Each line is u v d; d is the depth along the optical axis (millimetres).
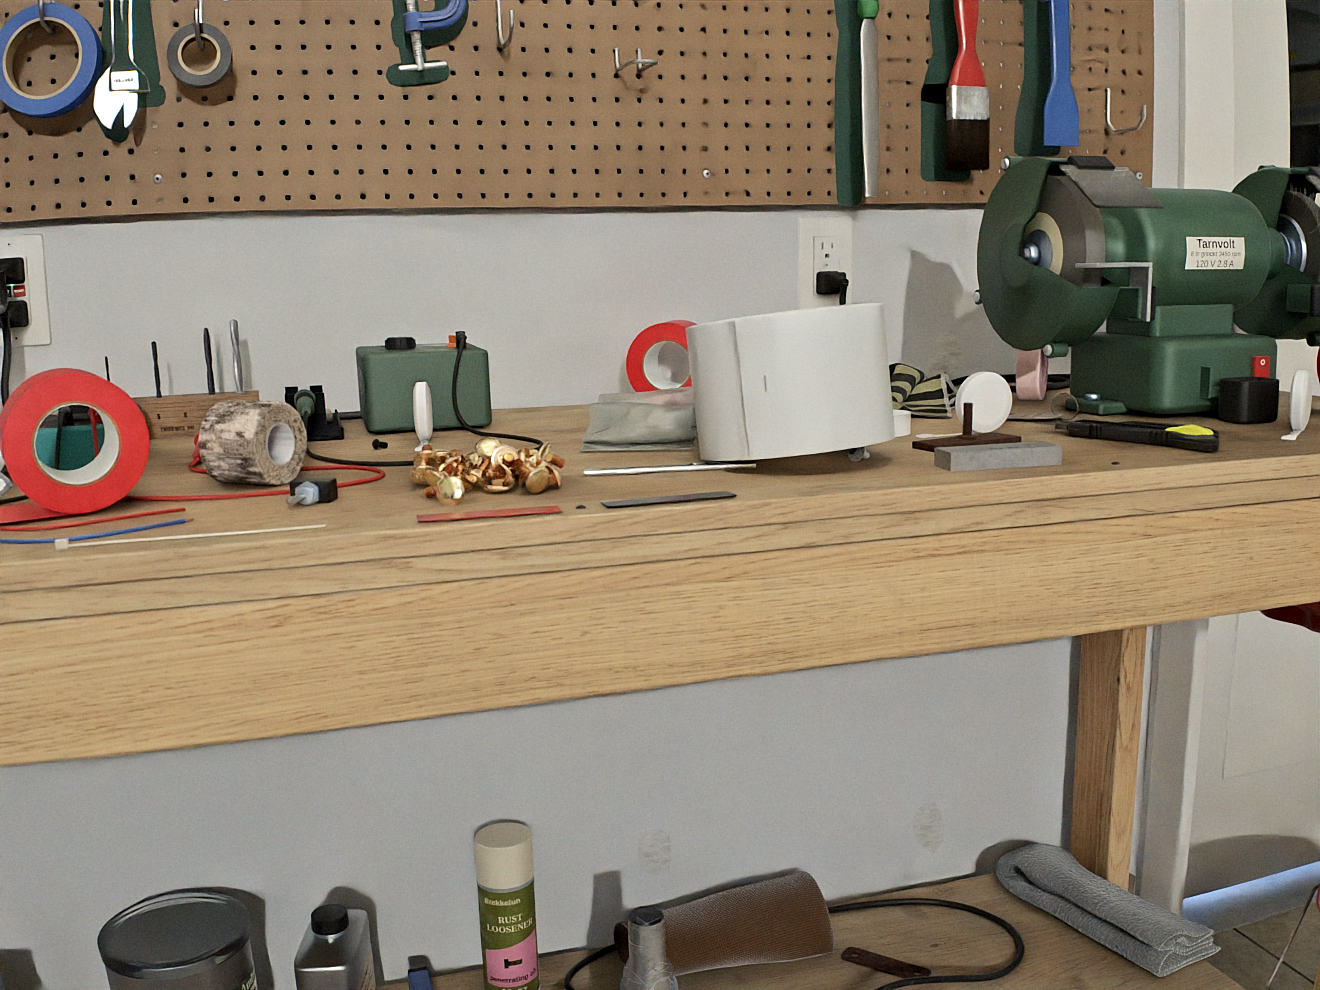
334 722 749
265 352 1296
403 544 739
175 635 711
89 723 706
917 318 1516
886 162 1437
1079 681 1649
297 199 1254
